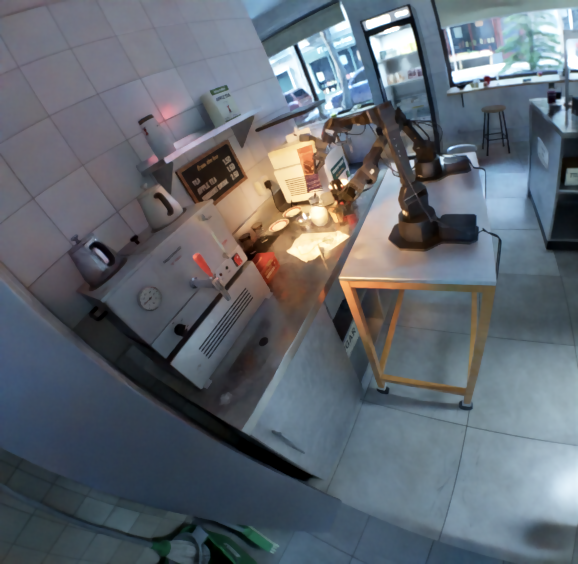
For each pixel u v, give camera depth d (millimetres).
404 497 994
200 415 1207
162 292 660
